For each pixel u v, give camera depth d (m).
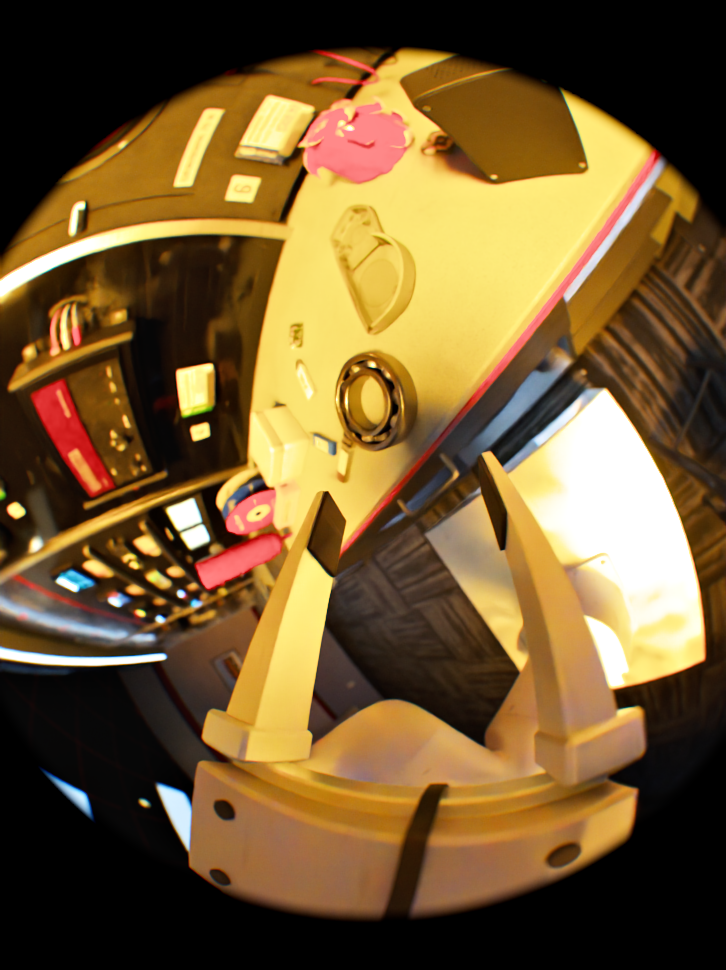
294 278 0.239
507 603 0.297
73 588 0.328
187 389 0.312
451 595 1.495
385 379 0.184
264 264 0.238
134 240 0.088
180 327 0.235
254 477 0.400
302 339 0.263
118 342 0.151
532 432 0.866
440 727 0.116
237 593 1.655
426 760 0.088
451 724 2.154
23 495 0.128
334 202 0.151
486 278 0.111
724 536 0.252
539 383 0.703
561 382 0.710
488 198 0.077
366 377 0.205
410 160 0.083
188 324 0.241
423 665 2.069
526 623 0.057
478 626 1.395
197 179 0.075
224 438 0.476
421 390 0.180
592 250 0.066
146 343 0.213
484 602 0.328
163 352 0.244
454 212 0.097
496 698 1.445
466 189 0.081
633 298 0.362
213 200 0.114
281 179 0.131
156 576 0.651
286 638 0.064
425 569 1.600
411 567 1.701
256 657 0.056
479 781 0.068
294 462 0.339
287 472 0.347
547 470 0.217
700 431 0.321
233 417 0.449
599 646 0.136
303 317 0.252
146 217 0.077
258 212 0.162
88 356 0.128
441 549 0.361
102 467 0.239
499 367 0.149
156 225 0.092
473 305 0.126
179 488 0.482
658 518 0.132
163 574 0.701
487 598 0.322
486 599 0.323
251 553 0.420
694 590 0.092
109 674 1.406
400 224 0.127
